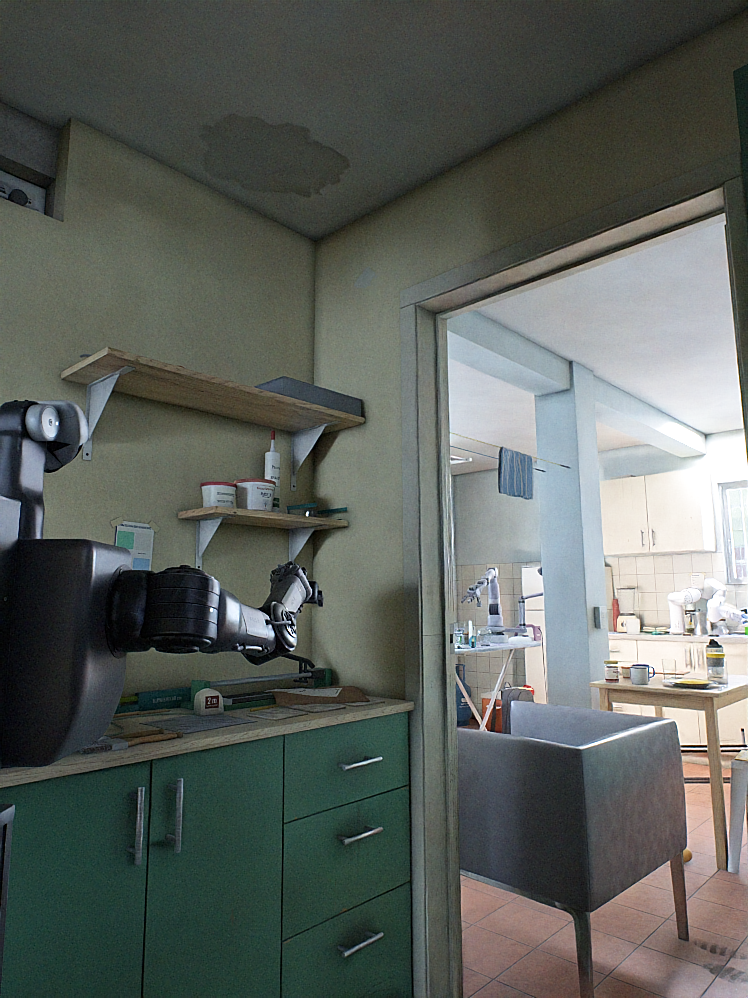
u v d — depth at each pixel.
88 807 1.240
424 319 2.107
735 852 2.840
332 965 1.614
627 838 2.003
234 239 2.197
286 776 1.577
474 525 6.844
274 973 1.493
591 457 3.746
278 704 1.819
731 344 3.498
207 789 1.423
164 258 1.995
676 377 4.014
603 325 3.245
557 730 2.573
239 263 2.201
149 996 1.284
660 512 5.293
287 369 2.304
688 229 1.648
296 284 2.380
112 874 1.258
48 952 1.164
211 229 2.133
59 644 0.800
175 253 2.025
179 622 0.872
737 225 1.459
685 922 2.273
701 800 3.855
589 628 3.499
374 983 1.706
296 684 2.181
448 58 1.639
